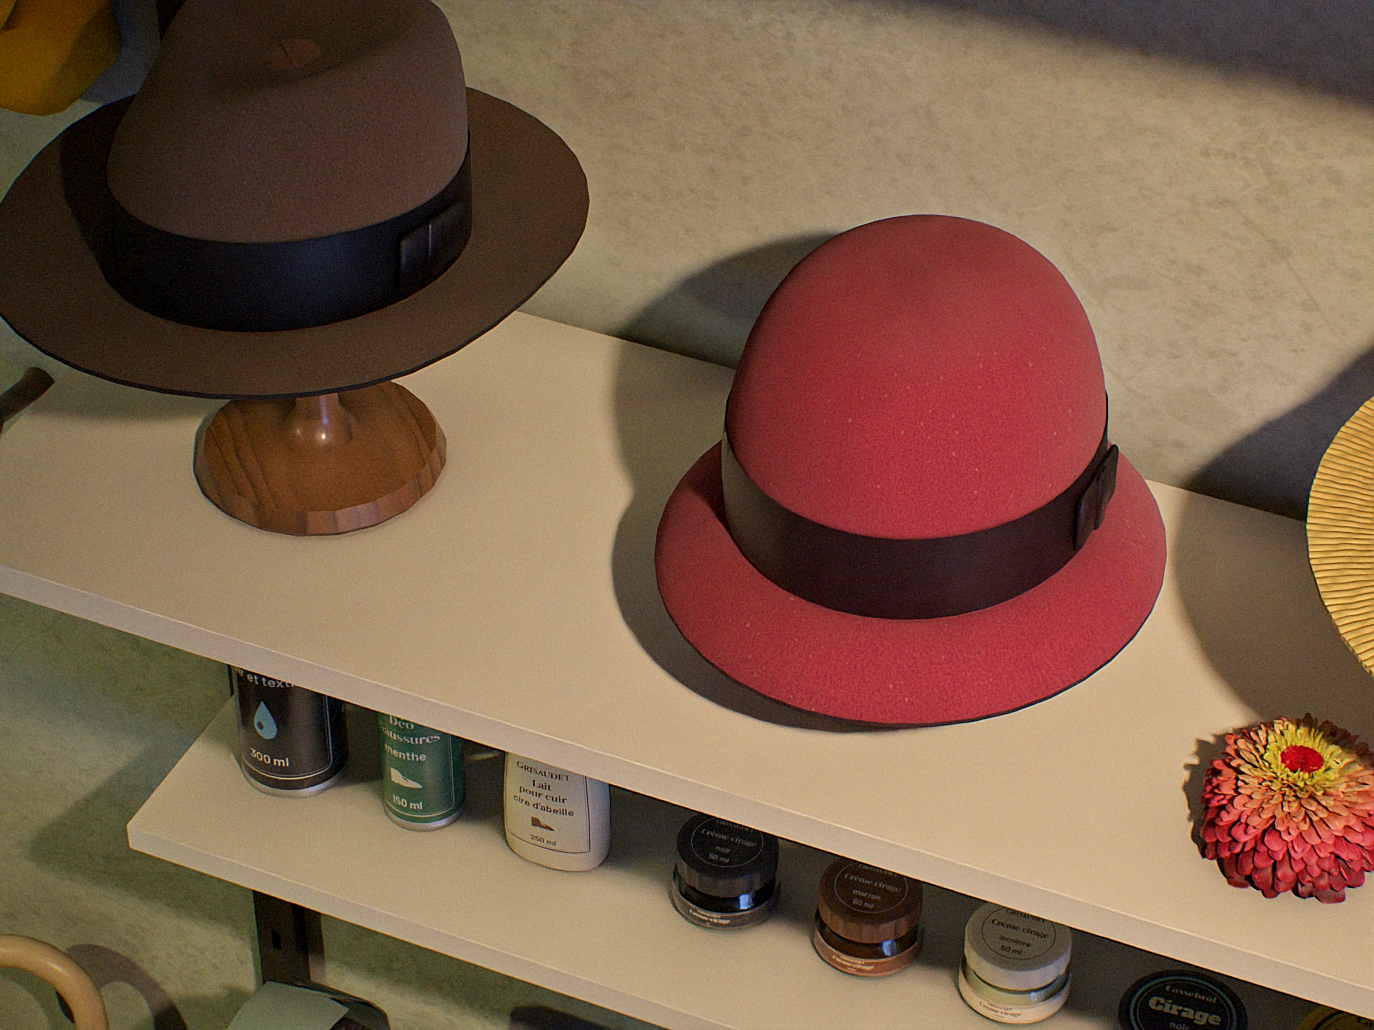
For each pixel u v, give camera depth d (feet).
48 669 7.444
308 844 6.699
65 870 7.838
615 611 5.567
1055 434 5.054
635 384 6.040
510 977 7.392
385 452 5.796
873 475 4.975
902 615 5.092
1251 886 5.085
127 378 5.146
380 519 5.722
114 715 7.440
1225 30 5.334
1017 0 5.460
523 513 5.761
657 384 6.040
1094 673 5.180
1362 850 5.054
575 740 5.329
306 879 6.624
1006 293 5.085
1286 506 5.814
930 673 5.081
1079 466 5.128
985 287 5.082
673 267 6.070
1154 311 5.696
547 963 6.455
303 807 6.779
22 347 6.889
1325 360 5.611
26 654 7.446
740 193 5.913
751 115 5.808
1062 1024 6.338
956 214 5.750
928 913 6.558
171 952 7.849
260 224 5.209
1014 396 4.999
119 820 7.646
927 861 5.150
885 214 5.811
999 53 5.532
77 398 6.006
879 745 5.322
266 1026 6.856
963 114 5.629
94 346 5.229
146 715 7.394
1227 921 5.030
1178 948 5.038
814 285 5.123
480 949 6.503
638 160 5.964
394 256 5.335
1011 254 5.170
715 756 5.302
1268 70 5.343
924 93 5.637
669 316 6.139
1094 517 5.207
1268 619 5.555
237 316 5.268
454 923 6.535
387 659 5.474
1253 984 6.489
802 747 5.318
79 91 6.152
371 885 6.612
